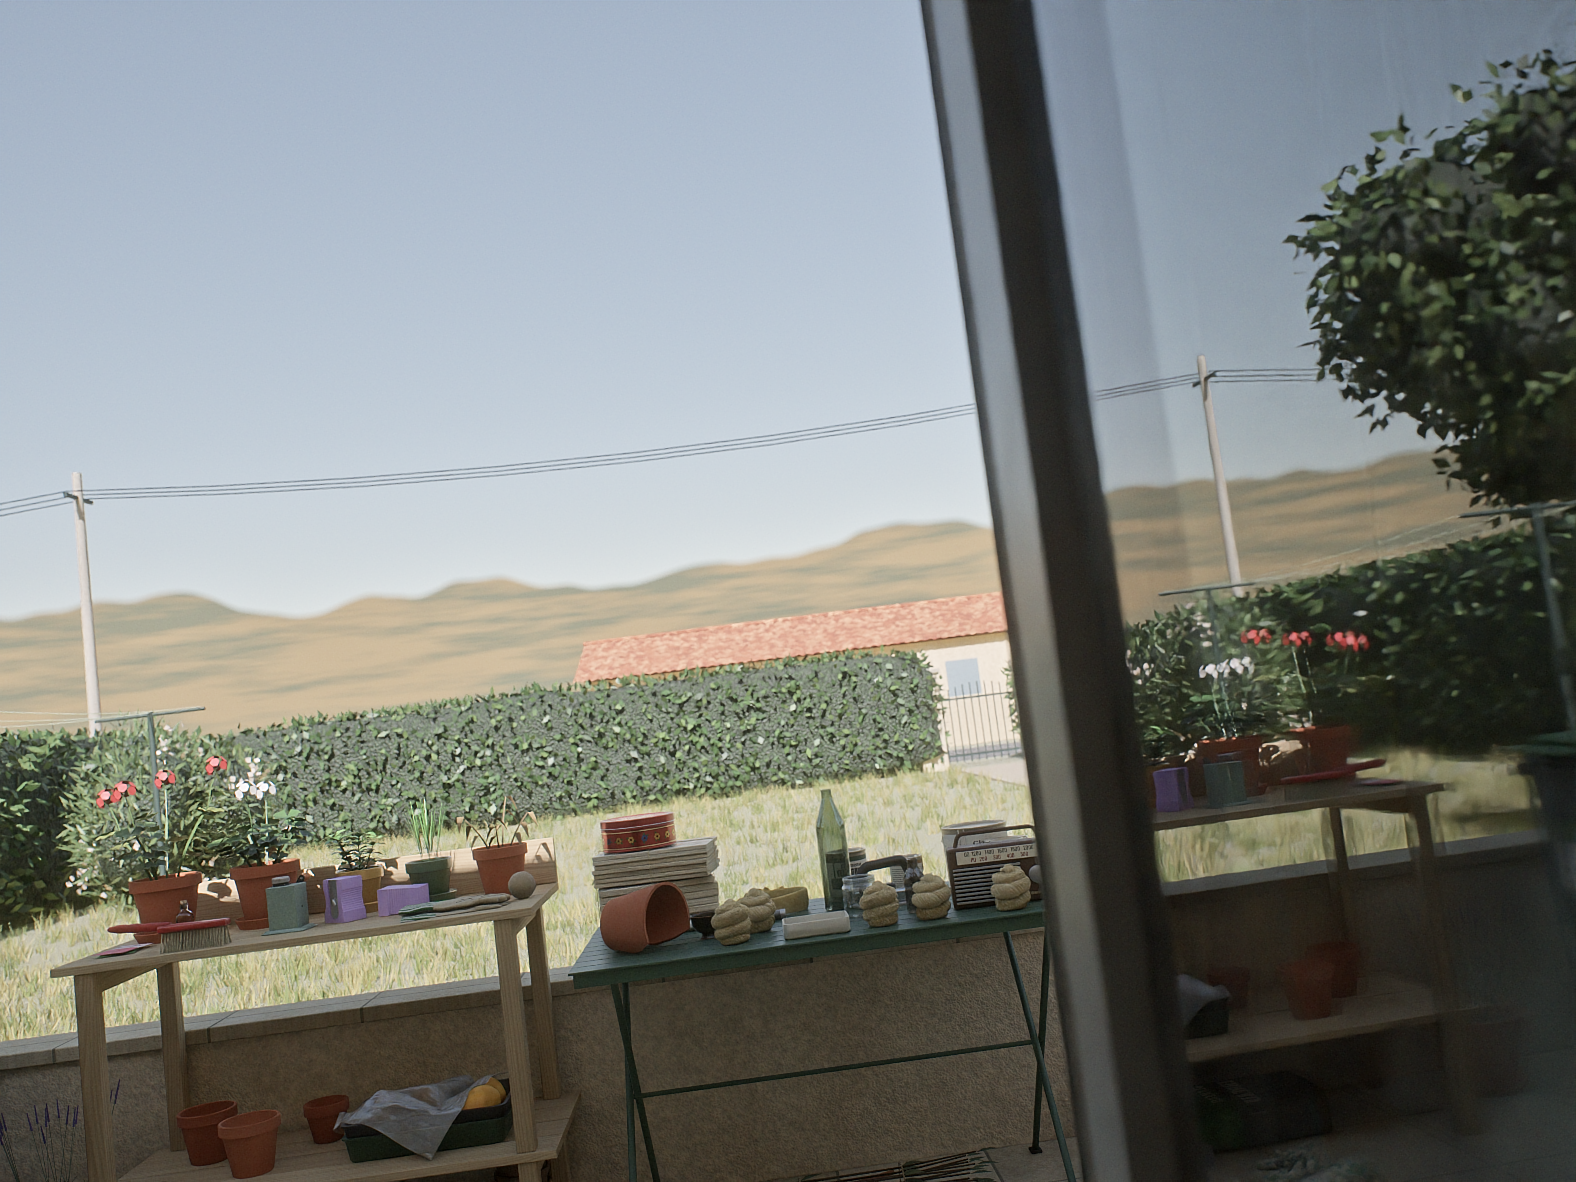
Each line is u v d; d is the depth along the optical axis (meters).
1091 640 0.570
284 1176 3.186
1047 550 0.582
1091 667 0.570
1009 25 0.593
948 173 0.920
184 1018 3.797
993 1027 3.700
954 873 3.194
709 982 3.681
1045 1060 3.697
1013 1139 3.673
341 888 3.342
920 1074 3.680
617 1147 3.630
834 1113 3.661
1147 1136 0.555
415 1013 3.628
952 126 0.660
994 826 3.511
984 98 0.600
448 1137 3.229
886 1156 3.656
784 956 3.008
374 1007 3.626
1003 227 0.594
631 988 3.671
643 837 3.453
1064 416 0.578
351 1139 3.210
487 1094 3.260
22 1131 3.574
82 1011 3.127
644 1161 3.629
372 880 3.511
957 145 0.654
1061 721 0.589
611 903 3.186
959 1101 3.677
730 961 3.003
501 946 3.179
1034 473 0.585
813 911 3.447
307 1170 3.212
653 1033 3.662
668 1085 3.651
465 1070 3.633
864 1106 3.666
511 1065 3.153
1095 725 0.569
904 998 3.698
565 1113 3.426
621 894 3.420
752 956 3.006
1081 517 0.573
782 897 3.443
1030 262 0.587
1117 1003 0.563
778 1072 3.666
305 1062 3.619
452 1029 3.642
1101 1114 0.598
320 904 3.631
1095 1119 0.609
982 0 0.601
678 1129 3.641
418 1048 3.634
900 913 3.243
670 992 3.675
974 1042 3.694
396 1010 3.627
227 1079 3.607
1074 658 0.574
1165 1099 0.551
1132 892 0.559
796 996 3.687
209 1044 3.614
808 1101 3.661
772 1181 3.627
